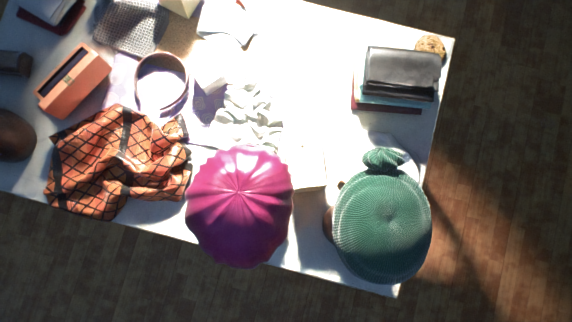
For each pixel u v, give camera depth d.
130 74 1.166
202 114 1.149
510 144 1.946
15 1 1.145
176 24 1.183
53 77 1.153
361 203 0.754
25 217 1.907
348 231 0.766
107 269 1.872
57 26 1.170
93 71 1.085
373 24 1.185
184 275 1.867
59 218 1.906
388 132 1.140
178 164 1.094
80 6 1.186
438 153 1.942
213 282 1.862
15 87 1.163
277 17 1.189
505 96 1.979
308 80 1.162
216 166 0.759
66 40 1.182
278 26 1.177
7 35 1.185
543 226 1.891
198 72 1.094
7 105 1.156
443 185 1.920
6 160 1.092
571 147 1.943
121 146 1.137
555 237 1.884
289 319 1.838
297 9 1.193
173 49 1.172
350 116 1.147
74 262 1.877
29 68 1.163
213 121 1.143
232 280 1.863
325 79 1.162
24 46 1.180
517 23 2.032
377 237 0.737
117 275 1.868
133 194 1.069
